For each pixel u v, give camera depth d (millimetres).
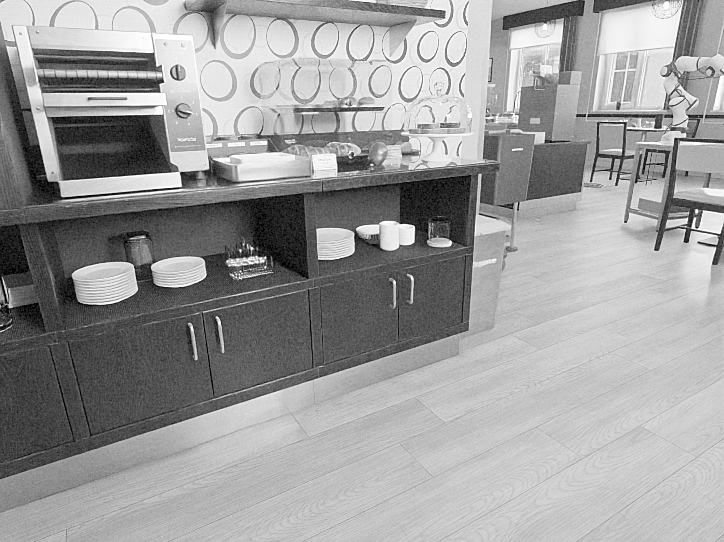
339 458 1565
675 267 3323
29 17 1447
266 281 1600
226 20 1727
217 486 1457
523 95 4949
